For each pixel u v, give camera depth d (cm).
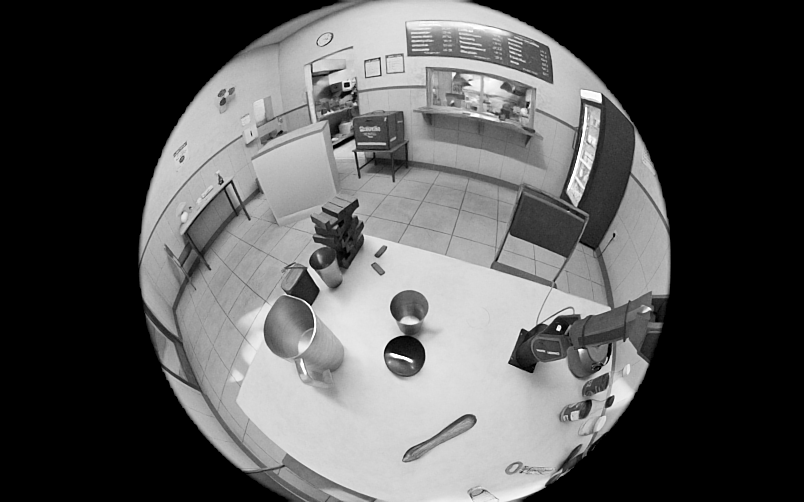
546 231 69.4
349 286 52.3
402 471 21.1
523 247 158.9
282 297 31.9
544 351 25.6
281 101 205.7
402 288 51.5
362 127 184.8
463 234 170.4
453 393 34.0
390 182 232.9
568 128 117.6
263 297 134.4
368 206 201.8
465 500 10.8
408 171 251.6
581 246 157.9
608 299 108.4
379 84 171.1
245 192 234.5
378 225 181.5
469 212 190.5
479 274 53.1
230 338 106.1
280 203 171.4
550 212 63.7
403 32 92.7
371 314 47.0
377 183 233.0
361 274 54.7
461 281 52.0
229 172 184.7
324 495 29.5
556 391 28.4
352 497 20.9
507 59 87.2
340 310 47.8
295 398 32.0
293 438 24.1
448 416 30.5
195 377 62.7
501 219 183.6
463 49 98.5
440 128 201.2
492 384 34.1
